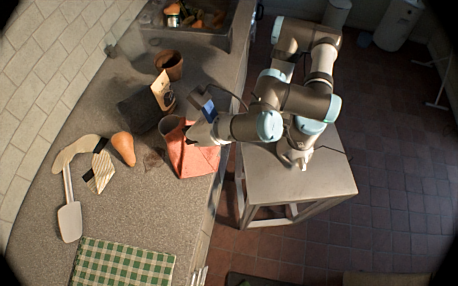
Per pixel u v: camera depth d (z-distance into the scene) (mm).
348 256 1335
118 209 633
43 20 600
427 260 1269
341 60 2188
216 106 804
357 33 2415
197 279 753
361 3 2205
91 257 562
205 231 1022
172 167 693
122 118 790
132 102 759
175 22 1175
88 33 810
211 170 671
